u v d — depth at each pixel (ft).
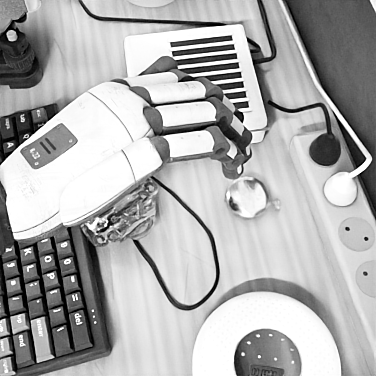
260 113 2.138
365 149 2.012
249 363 1.796
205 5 2.601
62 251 1.954
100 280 2.008
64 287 1.898
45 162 1.418
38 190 1.378
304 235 2.096
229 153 1.547
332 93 2.347
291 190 2.179
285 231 2.102
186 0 2.613
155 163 1.406
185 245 2.072
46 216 1.376
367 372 1.878
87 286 1.921
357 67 2.077
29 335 1.852
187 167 2.218
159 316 1.953
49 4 2.591
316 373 1.786
